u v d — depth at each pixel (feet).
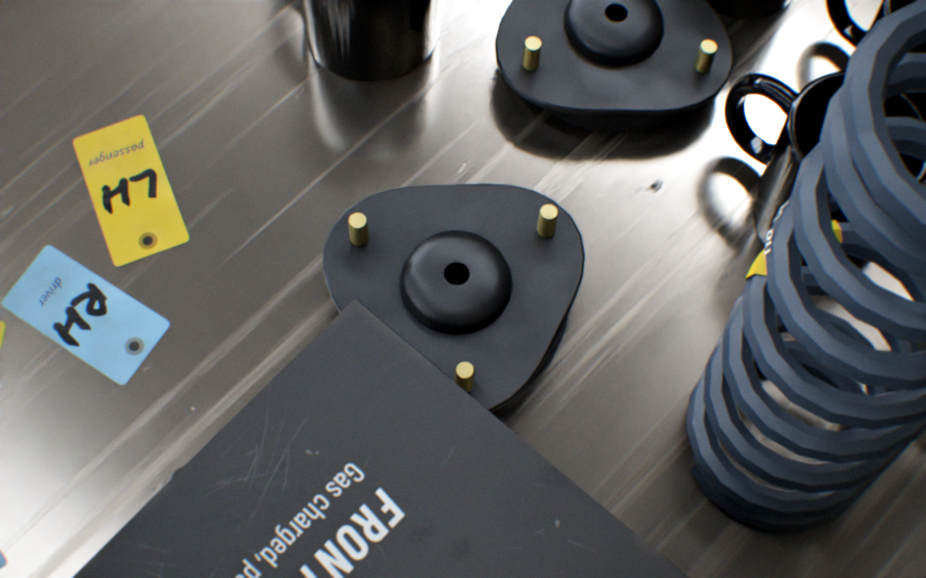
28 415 2.586
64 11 2.937
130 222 2.743
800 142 2.750
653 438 2.597
